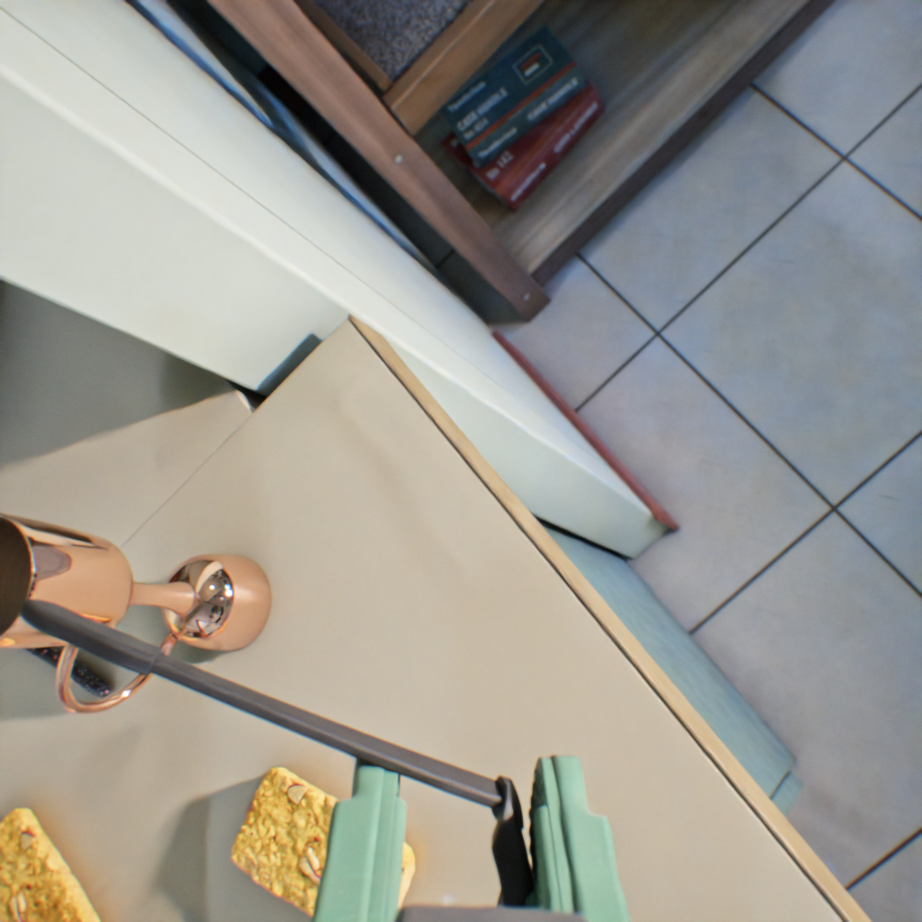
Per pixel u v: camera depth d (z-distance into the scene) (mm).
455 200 978
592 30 1202
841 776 1027
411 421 395
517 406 725
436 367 522
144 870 403
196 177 366
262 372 429
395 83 837
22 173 285
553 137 1141
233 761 397
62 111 279
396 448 395
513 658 359
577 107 1133
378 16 858
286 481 413
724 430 1145
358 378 409
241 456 424
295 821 370
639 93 1161
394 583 384
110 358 466
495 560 369
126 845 409
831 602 1063
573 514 869
